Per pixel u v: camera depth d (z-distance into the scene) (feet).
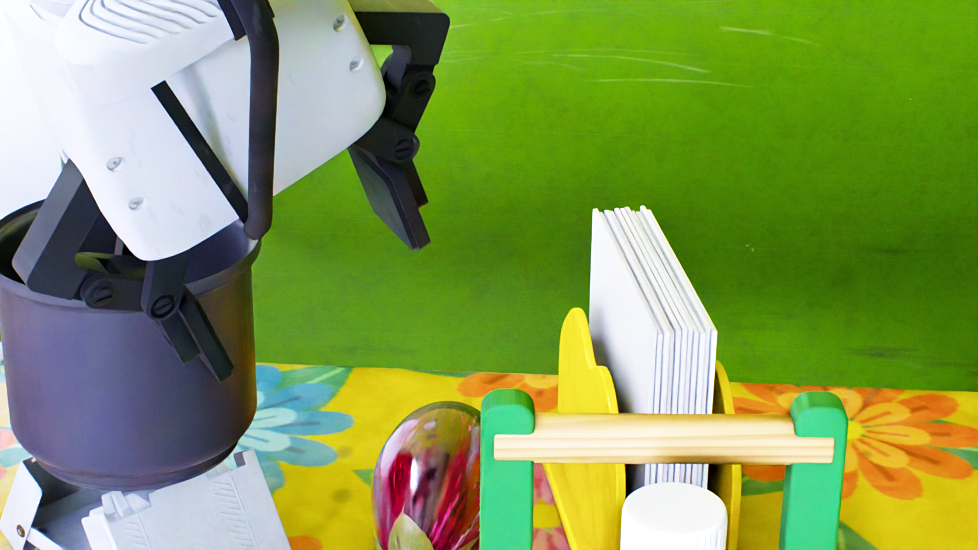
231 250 2.700
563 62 4.503
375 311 4.802
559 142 4.585
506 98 4.549
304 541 2.839
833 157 4.553
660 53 4.478
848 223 4.619
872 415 3.193
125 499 2.609
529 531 1.967
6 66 4.579
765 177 4.585
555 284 4.737
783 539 1.981
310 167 2.137
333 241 4.731
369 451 3.074
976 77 4.450
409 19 2.163
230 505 2.700
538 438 1.920
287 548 2.742
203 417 2.560
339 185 4.670
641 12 4.441
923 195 4.576
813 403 1.917
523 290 4.750
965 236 4.612
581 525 2.847
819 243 4.645
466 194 4.656
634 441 1.921
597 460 1.932
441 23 2.192
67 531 2.793
